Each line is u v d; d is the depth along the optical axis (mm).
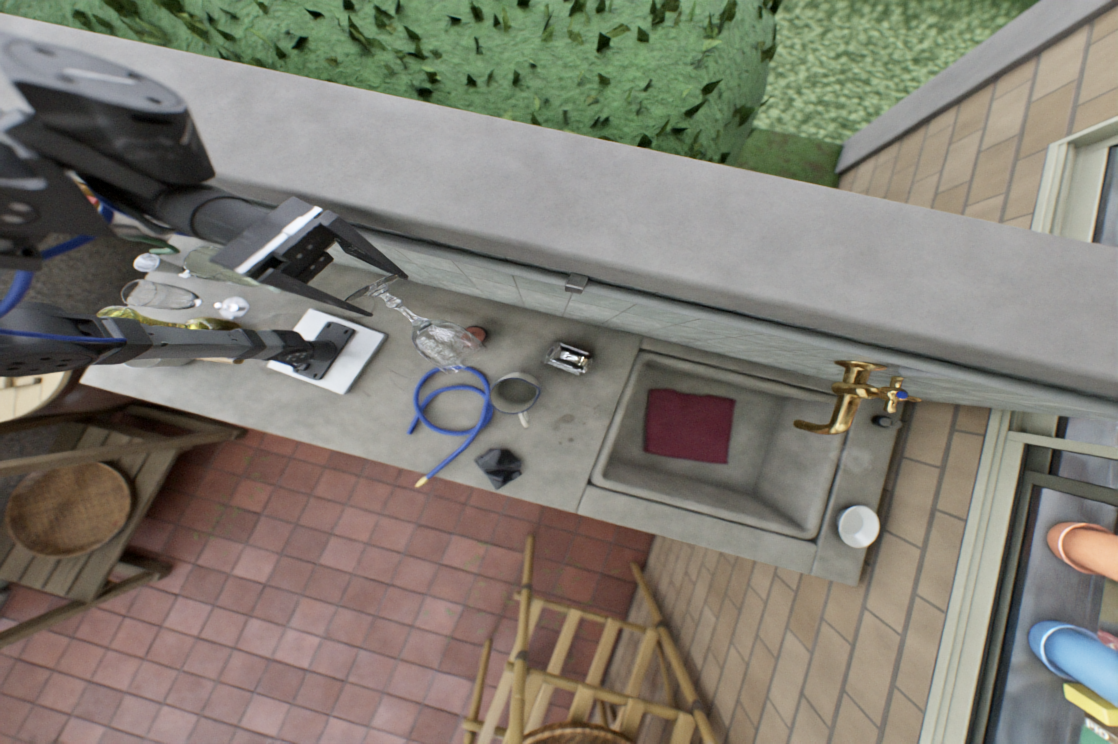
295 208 227
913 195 836
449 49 587
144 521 1361
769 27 629
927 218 261
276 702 1256
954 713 448
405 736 1236
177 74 288
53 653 1288
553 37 571
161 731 1245
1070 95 605
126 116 154
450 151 274
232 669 1275
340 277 684
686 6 546
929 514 554
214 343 397
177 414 1395
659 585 1178
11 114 148
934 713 462
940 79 875
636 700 761
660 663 966
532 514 1352
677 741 738
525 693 755
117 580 1327
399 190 269
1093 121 559
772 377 645
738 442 789
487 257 335
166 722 1249
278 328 669
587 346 658
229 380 653
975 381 317
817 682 607
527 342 660
